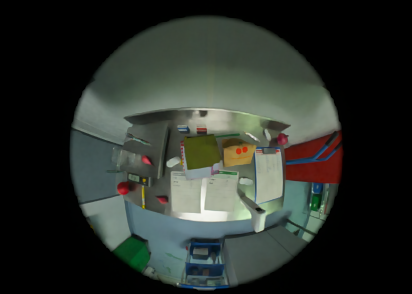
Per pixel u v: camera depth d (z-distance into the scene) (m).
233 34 0.055
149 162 0.287
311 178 0.374
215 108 0.316
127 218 0.884
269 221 0.973
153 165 0.303
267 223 0.966
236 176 0.347
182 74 0.168
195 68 0.151
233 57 0.111
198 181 0.344
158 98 0.255
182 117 0.380
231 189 0.336
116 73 0.091
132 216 0.981
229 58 0.116
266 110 0.279
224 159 0.330
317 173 0.316
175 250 0.857
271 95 0.196
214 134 0.388
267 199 0.316
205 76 0.177
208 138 0.364
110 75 0.084
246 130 0.393
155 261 0.700
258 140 0.371
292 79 0.103
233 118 0.364
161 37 0.054
